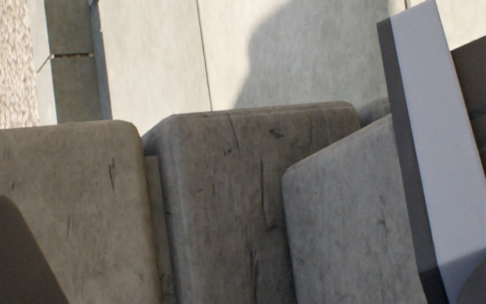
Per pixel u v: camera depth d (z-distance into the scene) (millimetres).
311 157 319
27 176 302
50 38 2035
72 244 305
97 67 2065
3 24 2396
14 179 300
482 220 69
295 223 327
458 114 79
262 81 1418
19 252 110
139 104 1862
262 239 340
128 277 313
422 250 69
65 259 303
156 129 337
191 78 1641
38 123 2170
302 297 326
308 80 1304
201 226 329
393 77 87
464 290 63
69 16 2067
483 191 71
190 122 335
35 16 2104
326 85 1265
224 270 330
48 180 305
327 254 310
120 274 312
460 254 67
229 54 1508
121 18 1919
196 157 333
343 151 299
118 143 320
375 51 1163
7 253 107
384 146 279
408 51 89
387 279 282
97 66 2065
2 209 109
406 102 84
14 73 2330
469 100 87
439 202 72
